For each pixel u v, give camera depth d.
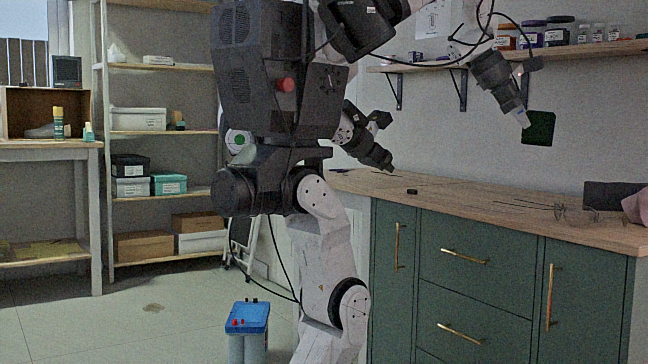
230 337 2.474
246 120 1.362
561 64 1.915
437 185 2.090
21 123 3.609
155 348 2.718
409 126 2.571
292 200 1.404
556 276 1.363
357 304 1.538
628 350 1.224
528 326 1.439
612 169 1.785
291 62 1.304
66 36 3.878
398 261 1.855
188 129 4.006
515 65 2.071
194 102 4.228
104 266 4.015
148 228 4.158
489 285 1.539
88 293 3.488
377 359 1.978
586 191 1.603
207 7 3.898
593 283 1.284
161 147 4.139
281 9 1.270
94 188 3.357
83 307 3.246
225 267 4.021
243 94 1.339
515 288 1.466
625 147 1.747
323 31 1.305
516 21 2.058
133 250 3.771
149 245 3.825
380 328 1.954
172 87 4.131
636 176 1.723
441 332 1.704
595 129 1.825
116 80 3.925
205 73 4.246
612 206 1.607
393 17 1.277
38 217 3.770
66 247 3.551
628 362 1.229
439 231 1.689
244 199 1.309
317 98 1.350
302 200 1.392
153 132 3.717
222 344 2.778
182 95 4.175
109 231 3.645
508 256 1.480
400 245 1.842
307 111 1.341
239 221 3.890
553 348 1.381
